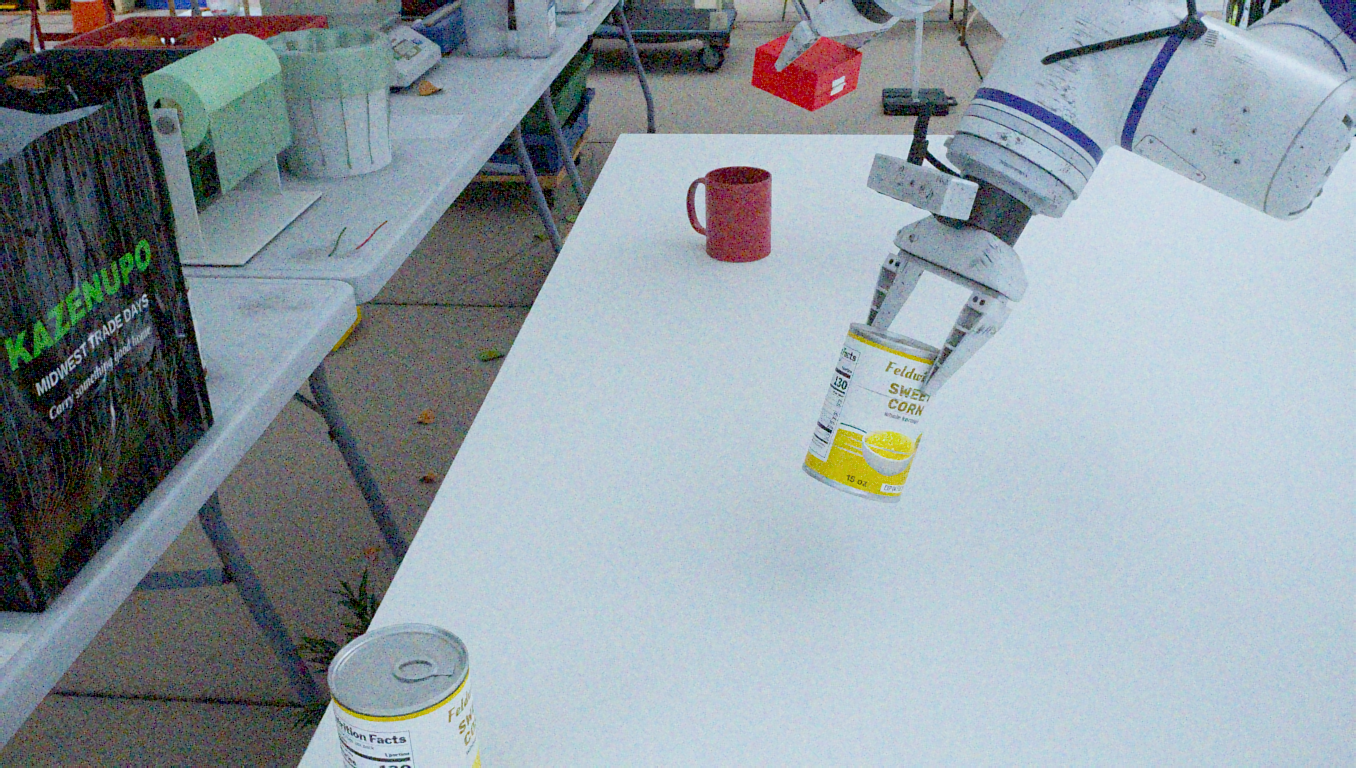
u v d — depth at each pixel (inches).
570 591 37.95
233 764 77.02
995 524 40.73
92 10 254.44
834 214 68.08
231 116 69.34
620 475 43.97
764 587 37.93
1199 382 49.42
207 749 78.23
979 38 262.45
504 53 116.57
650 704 33.37
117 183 44.86
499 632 36.24
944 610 36.74
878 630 35.97
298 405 119.65
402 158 86.74
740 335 54.27
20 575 40.64
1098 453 44.65
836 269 60.91
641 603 37.34
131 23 98.80
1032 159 34.47
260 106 76.55
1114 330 53.94
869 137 81.35
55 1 312.37
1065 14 34.34
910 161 35.44
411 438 113.40
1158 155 34.56
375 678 27.71
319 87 80.03
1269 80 32.38
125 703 82.22
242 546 98.37
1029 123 34.45
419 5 133.59
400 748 27.08
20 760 77.71
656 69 242.98
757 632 36.00
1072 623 36.07
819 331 54.48
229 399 54.53
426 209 77.70
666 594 37.71
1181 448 44.85
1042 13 34.82
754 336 54.15
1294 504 41.43
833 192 71.45
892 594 37.48
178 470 49.15
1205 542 39.57
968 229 35.92
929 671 34.33
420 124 94.62
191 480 49.01
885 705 33.15
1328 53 34.59
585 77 181.54
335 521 101.32
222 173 81.11
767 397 49.03
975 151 35.15
